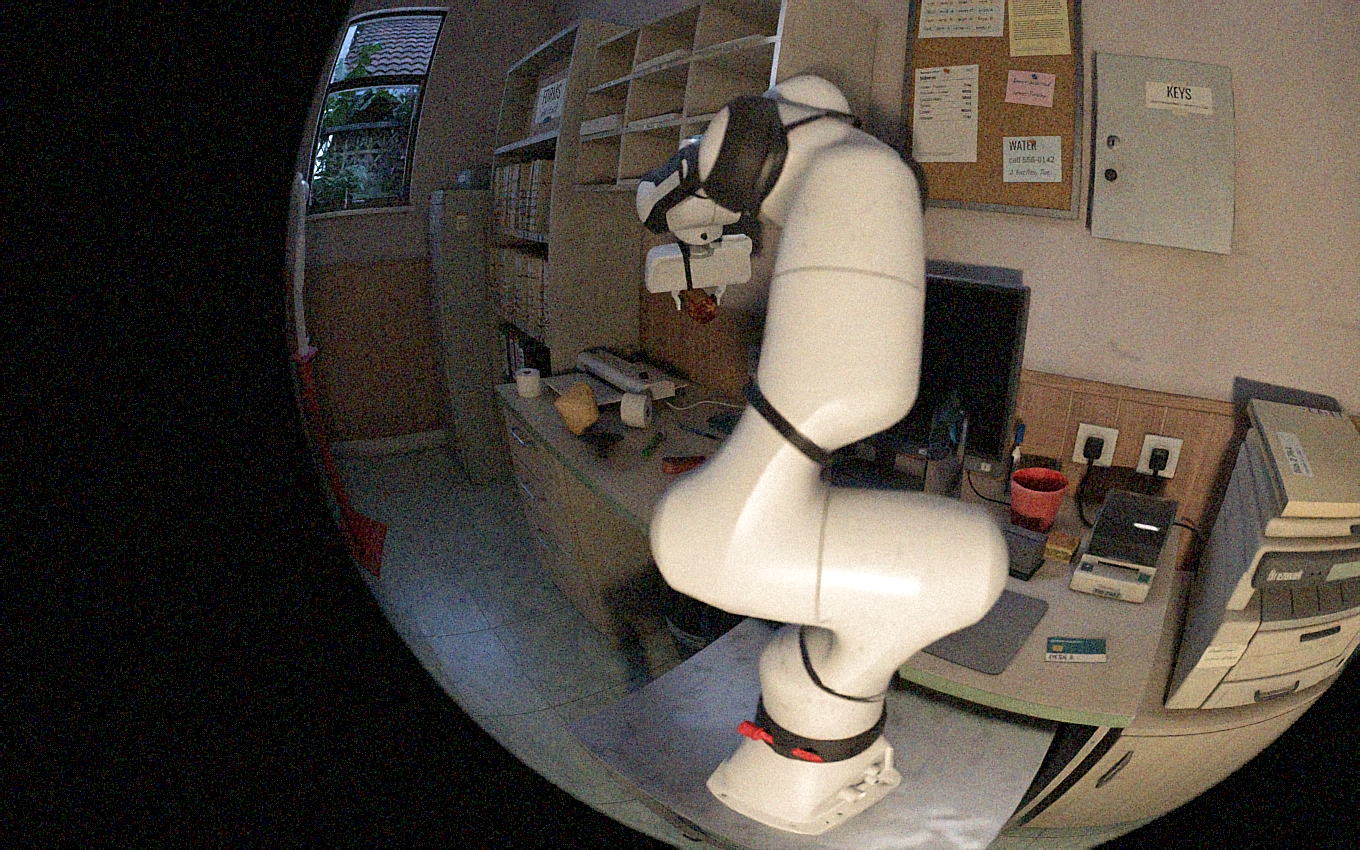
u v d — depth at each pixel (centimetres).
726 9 111.4
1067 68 98.6
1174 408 91.7
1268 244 81.2
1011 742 41.5
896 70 119.5
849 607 29.7
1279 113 77.0
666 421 125.0
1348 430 54.3
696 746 36.2
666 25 119.8
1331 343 73.4
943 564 30.6
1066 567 76.3
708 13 108.0
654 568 128.9
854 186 37.2
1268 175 80.0
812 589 29.7
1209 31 82.8
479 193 173.4
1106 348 99.6
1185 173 81.9
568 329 147.0
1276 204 79.6
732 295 149.0
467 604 95.4
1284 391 79.6
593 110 136.9
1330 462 46.8
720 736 39.4
